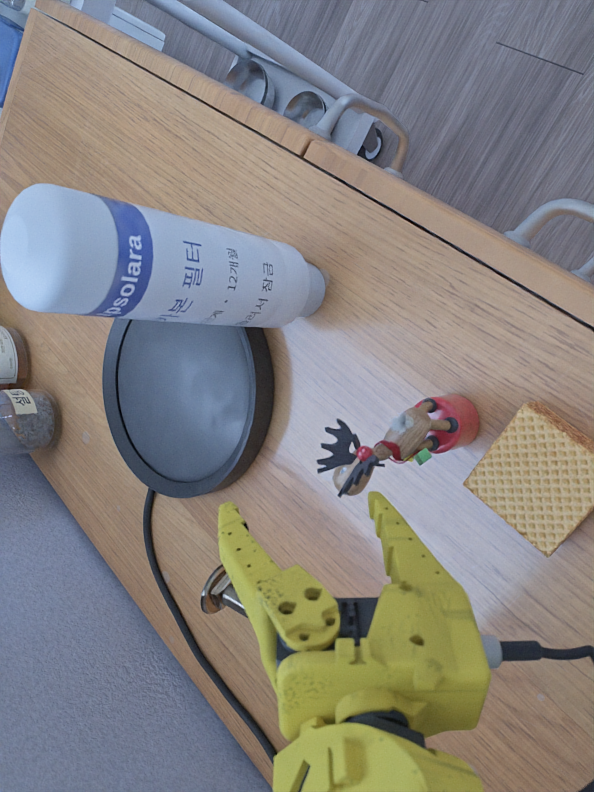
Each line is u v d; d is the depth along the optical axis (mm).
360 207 384
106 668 487
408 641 175
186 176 480
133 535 541
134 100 516
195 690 508
